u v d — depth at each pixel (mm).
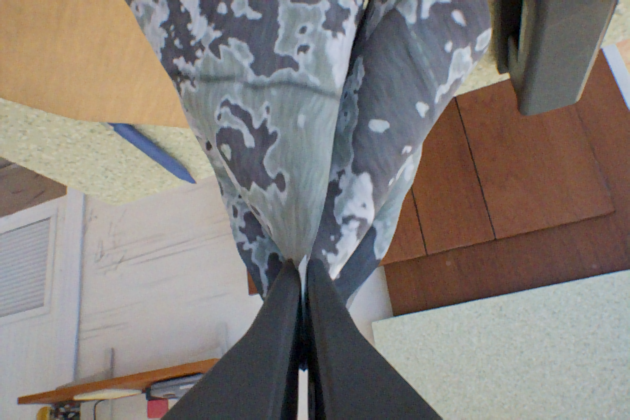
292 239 101
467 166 1117
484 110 1146
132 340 1429
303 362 96
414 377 1031
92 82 279
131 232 1560
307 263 104
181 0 117
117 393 1229
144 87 292
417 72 104
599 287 952
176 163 379
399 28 104
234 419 59
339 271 117
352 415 60
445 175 1129
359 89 109
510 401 955
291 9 106
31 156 357
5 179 2010
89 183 402
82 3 238
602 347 924
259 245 119
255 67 107
